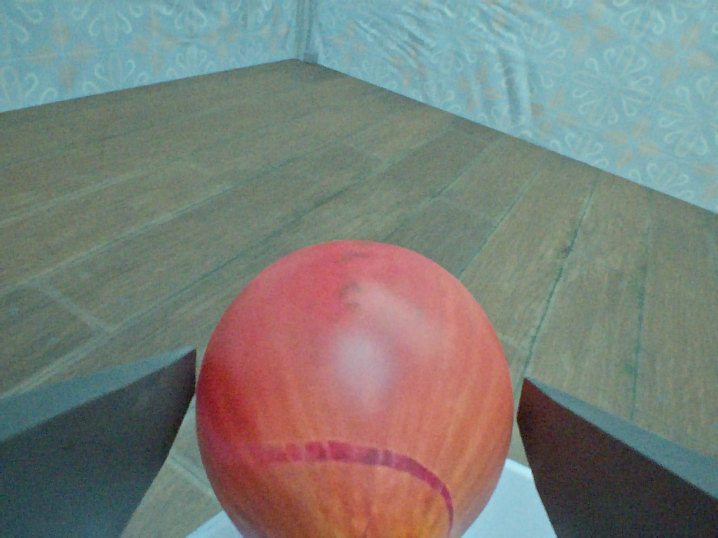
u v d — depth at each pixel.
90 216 0.350
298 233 0.386
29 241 0.316
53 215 0.343
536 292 0.386
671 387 0.325
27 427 0.052
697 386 0.332
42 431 0.054
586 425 0.073
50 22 0.456
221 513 0.152
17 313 0.266
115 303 0.287
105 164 0.413
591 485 0.071
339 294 0.083
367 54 0.760
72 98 0.508
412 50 0.721
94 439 0.063
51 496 0.056
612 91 0.615
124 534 0.189
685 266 0.476
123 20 0.519
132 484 0.074
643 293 0.418
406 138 0.607
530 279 0.400
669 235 0.529
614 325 0.371
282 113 0.592
